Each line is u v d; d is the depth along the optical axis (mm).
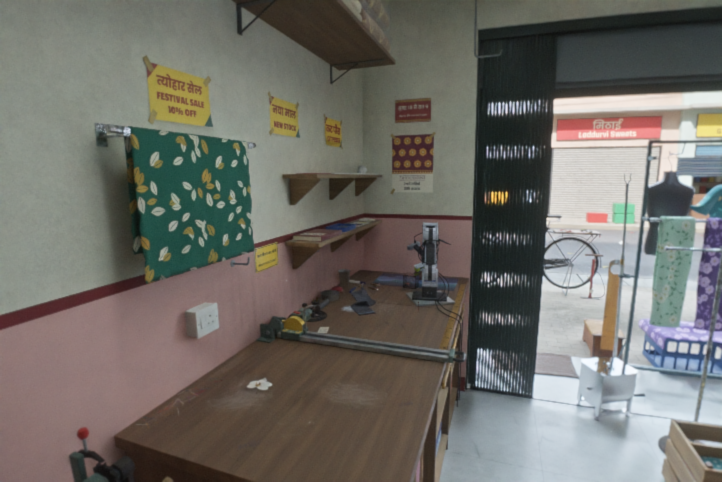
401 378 1239
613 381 2290
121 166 954
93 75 870
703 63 2034
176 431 977
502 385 2636
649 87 2178
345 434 967
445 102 2440
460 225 2532
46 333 801
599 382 2309
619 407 2461
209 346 1294
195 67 1171
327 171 2134
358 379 1235
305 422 1016
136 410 1025
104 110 902
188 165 1052
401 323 1709
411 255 2678
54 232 809
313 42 1737
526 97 2305
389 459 877
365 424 1006
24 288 758
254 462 869
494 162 2427
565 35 2240
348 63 2057
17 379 749
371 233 2752
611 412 2337
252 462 869
